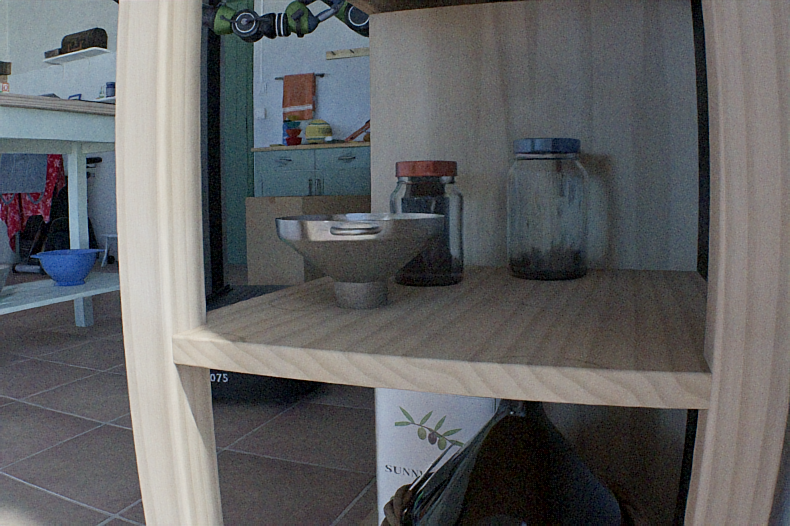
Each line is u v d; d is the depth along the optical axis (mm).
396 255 487
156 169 408
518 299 543
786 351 291
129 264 423
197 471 441
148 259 416
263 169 4247
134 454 1306
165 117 406
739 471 303
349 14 1845
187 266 434
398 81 802
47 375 1865
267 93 4662
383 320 466
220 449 1358
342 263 486
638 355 351
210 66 1729
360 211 3679
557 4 727
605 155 726
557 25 730
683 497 834
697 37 804
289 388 1612
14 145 2239
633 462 744
